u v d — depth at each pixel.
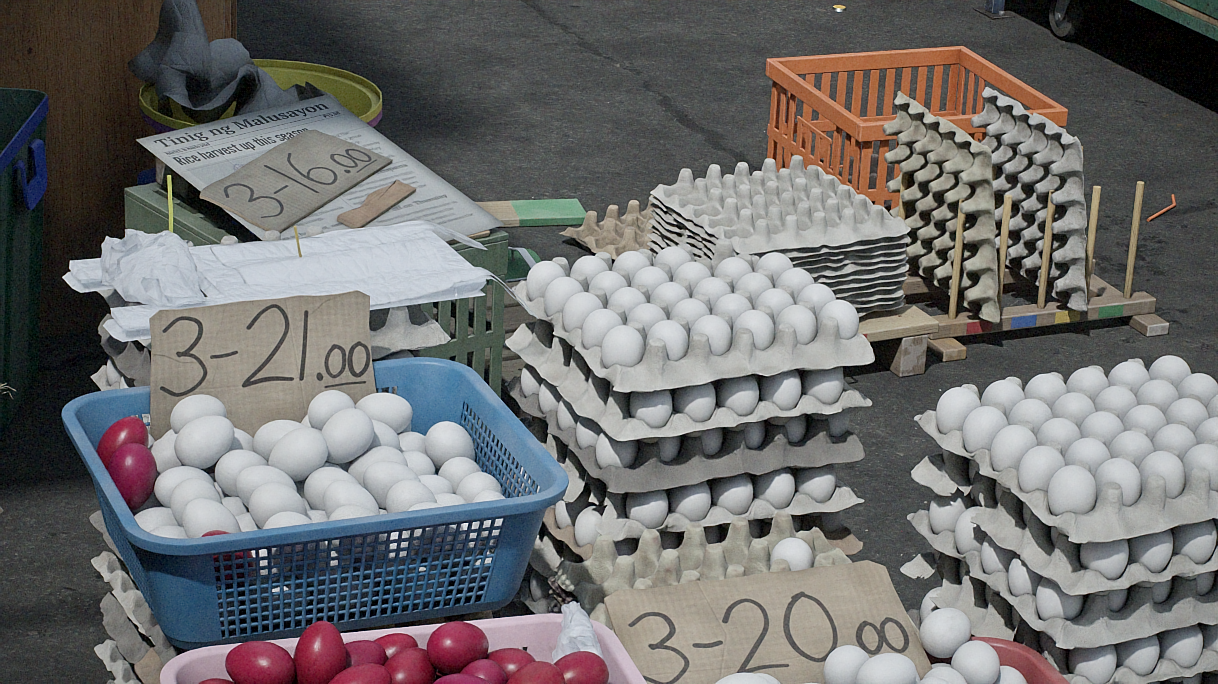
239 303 2.861
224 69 4.209
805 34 6.138
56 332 4.435
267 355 2.879
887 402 4.350
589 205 5.091
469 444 2.854
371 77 5.717
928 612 2.909
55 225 4.373
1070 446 2.735
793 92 4.985
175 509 2.672
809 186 4.538
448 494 2.758
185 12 4.129
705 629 2.672
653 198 4.500
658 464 2.975
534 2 6.266
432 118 5.498
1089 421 2.786
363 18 6.093
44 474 3.983
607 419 2.965
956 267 4.517
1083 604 2.718
